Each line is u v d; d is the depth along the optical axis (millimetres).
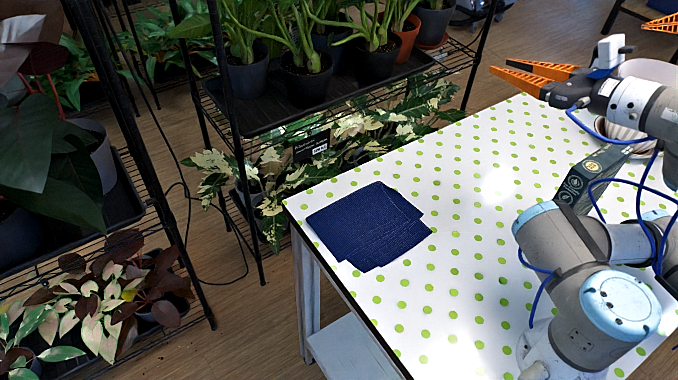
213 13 866
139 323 1398
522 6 3361
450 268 788
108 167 1069
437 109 1655
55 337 1357
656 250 663
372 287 757
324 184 920
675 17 884
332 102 1250
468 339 698
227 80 984
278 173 1476
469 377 657
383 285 760
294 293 1636
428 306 735
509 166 973
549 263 596
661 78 983
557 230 607
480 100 2502
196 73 2164
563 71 646
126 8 1940
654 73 985
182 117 2321
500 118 1090
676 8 2741
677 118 502
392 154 989
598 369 575
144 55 2350
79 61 2031
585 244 588
